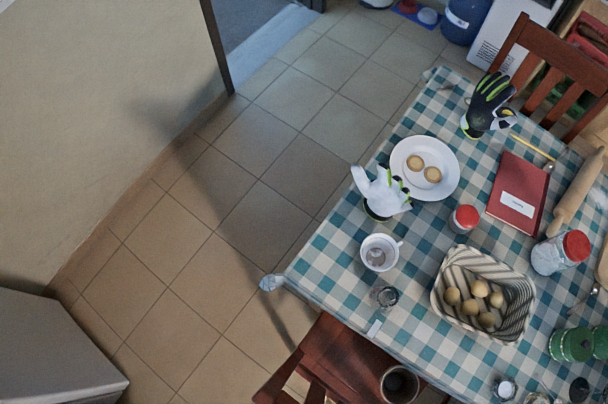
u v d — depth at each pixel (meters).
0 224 1.002
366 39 2.099
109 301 1.447
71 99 1.046
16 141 0.923
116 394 1.207
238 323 1.441
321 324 1.032
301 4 2.222
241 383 1.342
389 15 2.203
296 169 1.732
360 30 2.131
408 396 0.884
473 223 0.787
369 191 0.769
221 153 1.758
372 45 2.080
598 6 1.477
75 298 1.440
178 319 1.435
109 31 1.025
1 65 0.745
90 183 1.345
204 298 1.477
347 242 0.826
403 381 0.953
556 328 0.745
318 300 0.796
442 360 0.721
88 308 1.426
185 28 1.324
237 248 1.571
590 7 1.517
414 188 0.865
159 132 1.572
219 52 1.597
